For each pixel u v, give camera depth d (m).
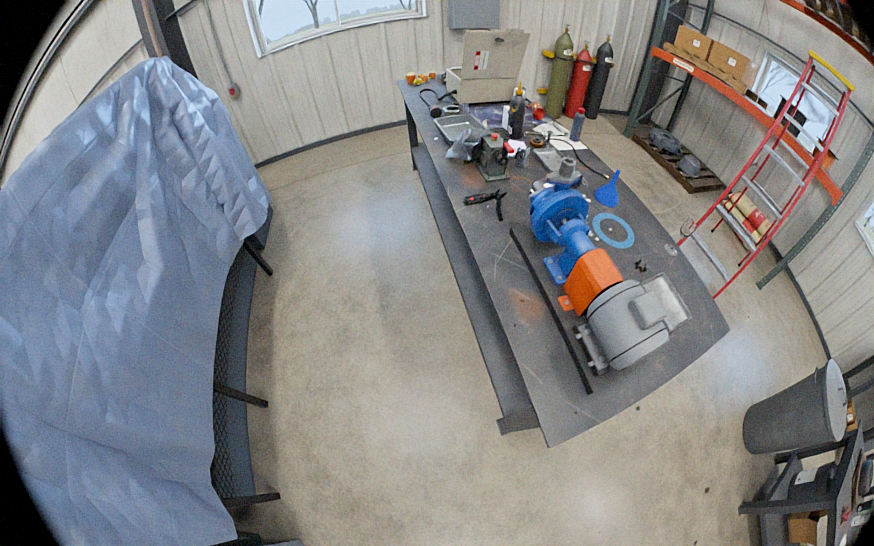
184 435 0.547
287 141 2.639
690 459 0.991
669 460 1.021
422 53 2.317
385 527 0.942
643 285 0.664
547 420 0.513
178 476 0.444
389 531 0.930
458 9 1.814
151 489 0.280
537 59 2.607
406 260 1.830
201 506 0.431
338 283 1.736
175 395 0.592
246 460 1.019
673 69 2.485
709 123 2.347
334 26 1.840
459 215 0.846
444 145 1.096
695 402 1.186
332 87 2.325
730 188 1.190
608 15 2.065
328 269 1.802
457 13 1.851
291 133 2.580
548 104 3.006
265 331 1.532
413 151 2.167
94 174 0.279
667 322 0.618
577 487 1.031
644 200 2.218
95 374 0.250
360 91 2.484
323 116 2.575
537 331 0.629
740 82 1.130
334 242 1.941
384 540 0.899
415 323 1.575
